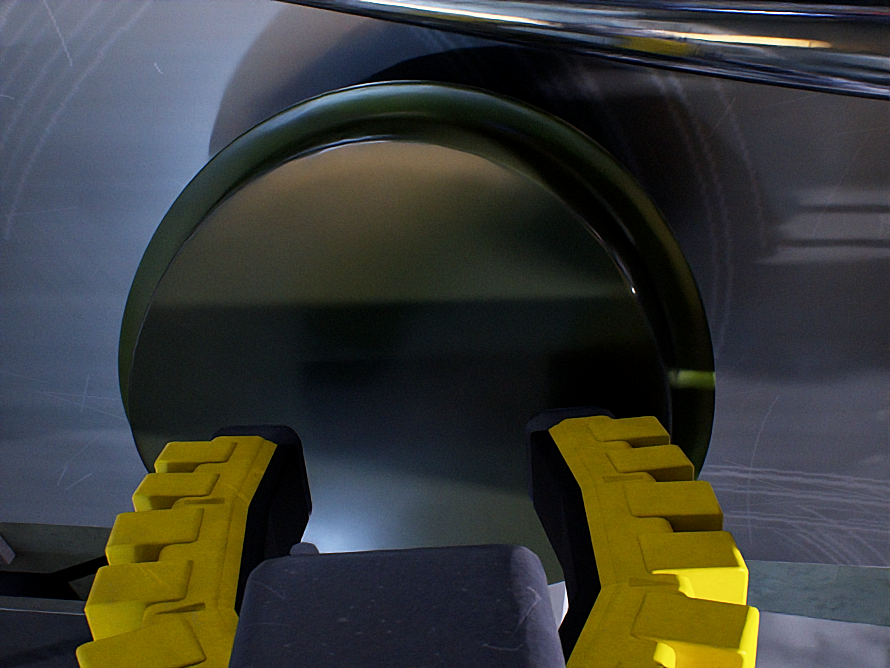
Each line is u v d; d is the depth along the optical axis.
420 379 0.199
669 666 0.125
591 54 0.173
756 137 0.205
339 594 0.088
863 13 0.166
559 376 0.194
